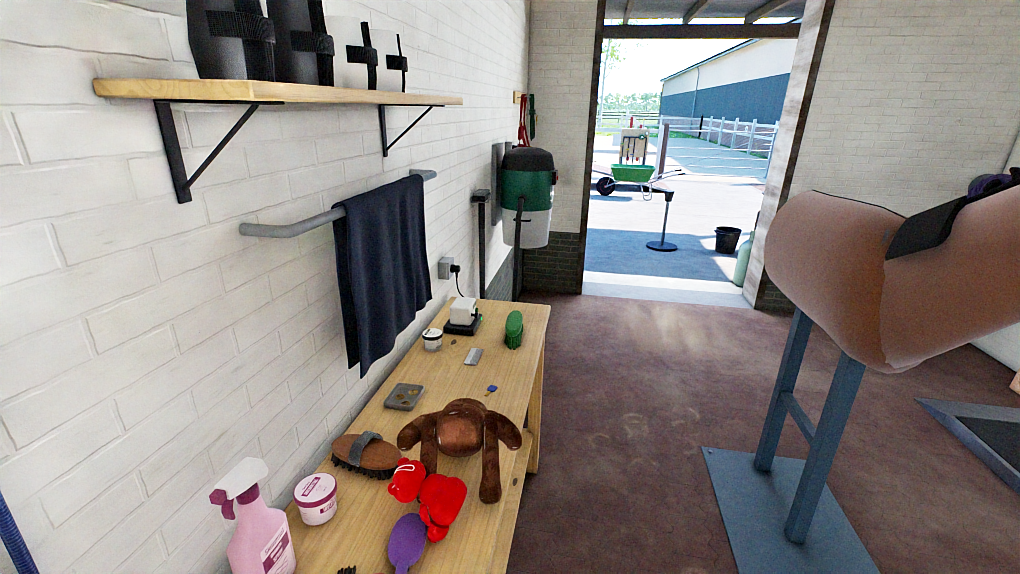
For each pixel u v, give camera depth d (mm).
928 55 3362
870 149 3640
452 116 1965
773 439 2256
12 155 491
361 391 1339
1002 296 1031
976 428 2579
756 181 12036
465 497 927
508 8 2903
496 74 2724
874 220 1500
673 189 10568
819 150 3706
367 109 1237
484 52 2406
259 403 909
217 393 800
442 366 1531
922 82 3426
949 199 3666
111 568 637
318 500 919
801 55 3683
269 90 556
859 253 1465
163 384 693
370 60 900
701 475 2304
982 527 2045
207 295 761
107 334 605
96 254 583
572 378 3107
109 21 575
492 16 2512
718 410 2806
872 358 1443
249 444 890
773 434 2246
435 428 989
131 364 641
